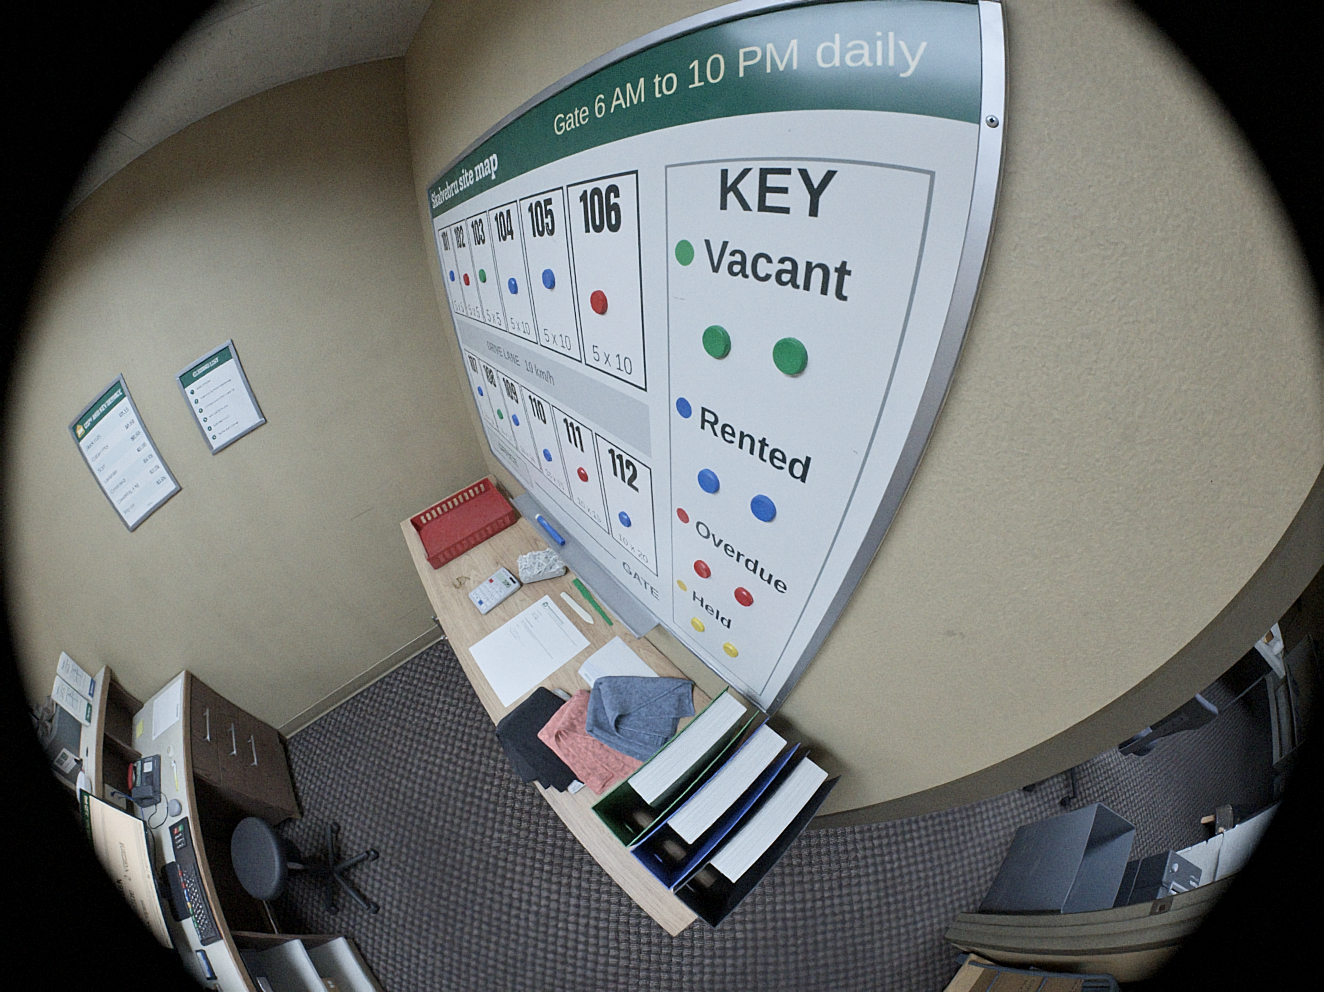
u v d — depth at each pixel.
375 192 0.707
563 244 0.408
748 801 0.468
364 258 0.803
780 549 0.394
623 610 0.803
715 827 0.561
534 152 0.349
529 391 0.716
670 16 0.158
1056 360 0.144
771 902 0.889
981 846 0.867
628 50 0.188
